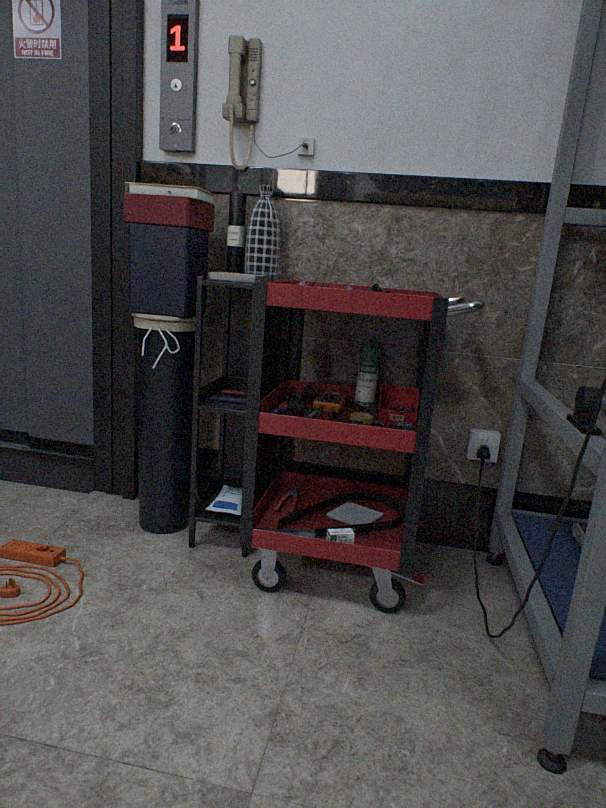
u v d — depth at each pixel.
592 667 0.985
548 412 1.213
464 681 1.175
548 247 1.450
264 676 1.142
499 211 1.516
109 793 0.870
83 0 1.855
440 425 1.680
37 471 2.068
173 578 1.462
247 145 1.619
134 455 1.865
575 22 1.410
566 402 1.600
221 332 1.739
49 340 2.157
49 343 2.160
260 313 1.233
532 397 1.371
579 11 1.403
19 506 1.791
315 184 1.581
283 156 1.608
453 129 1.514
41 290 2.117
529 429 1.636
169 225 1.455
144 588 1.408
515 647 1.298
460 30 1.459
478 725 1.062
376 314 1.192
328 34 1.517
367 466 1.751
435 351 1.183
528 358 1.520
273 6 1.526
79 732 0.975
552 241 1.445
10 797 0.851
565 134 1.386
